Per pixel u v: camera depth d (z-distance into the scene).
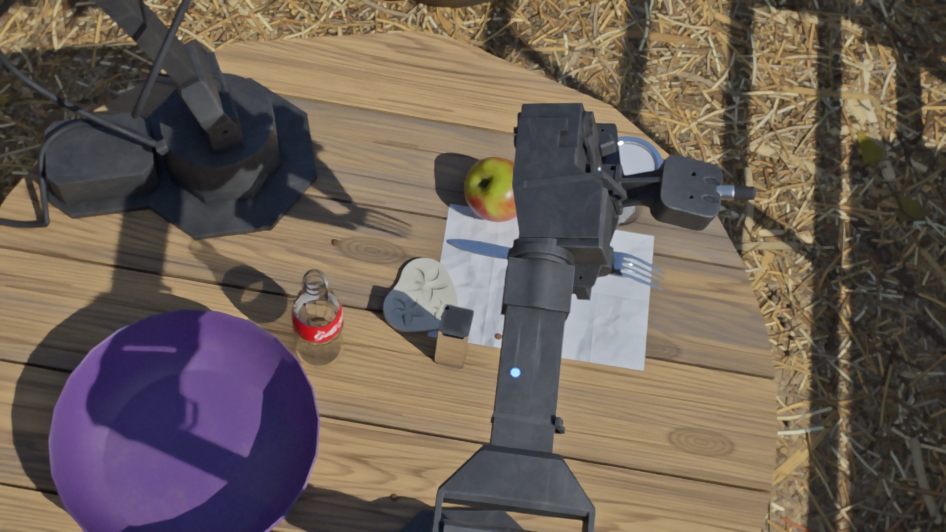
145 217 1.312
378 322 1.275
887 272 2.057
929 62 2.270
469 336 1.242
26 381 1.218
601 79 2.198
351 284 1.293
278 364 1.199
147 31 1.082
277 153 1.312
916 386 1.965
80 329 1.248
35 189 1.318
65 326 1.248
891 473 1.894
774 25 2.283
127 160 1.280
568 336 1.283
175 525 1.160
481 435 1.227
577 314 1.295
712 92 2.202
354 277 1.297
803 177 2.133
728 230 2.073
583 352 1.275
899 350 1.992
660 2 2.289
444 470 1.207
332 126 1.381
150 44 1.099
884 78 2.245
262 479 1.187
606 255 0.801
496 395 0.769
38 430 1.196
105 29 2.172
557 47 2.224
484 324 1.282
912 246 2.084
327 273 1.297
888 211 2.113
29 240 1.290
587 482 1.212
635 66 2.217
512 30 2.234
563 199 0.798
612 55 2.224
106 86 2.117
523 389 0.767
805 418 1.926
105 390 1.192
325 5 2.230
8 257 1.279
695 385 1.268
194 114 1.184
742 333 1.299
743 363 1.283
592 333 1.286
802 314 2.010
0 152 2.038
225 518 1.167
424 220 1.334
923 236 2.095
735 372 1.284
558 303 0.785
